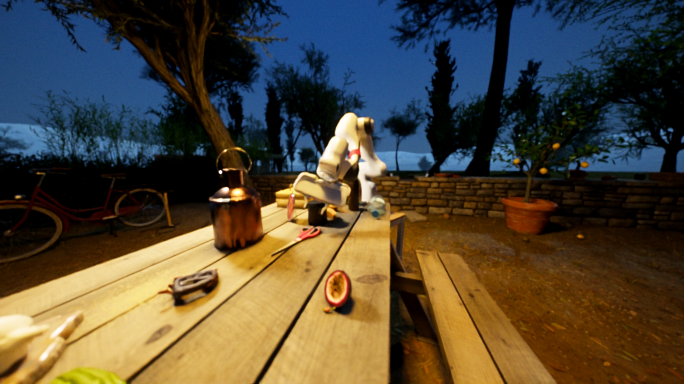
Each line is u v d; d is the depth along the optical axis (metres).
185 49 1.764
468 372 0.366
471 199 2.712
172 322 0.227
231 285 0.309
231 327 0.223
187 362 0.178
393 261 0.840
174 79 1.814
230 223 0.435
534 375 0.348
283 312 0.251
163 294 0.280
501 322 0.484
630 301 0.934
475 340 0.438
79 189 2.673
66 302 0.257
